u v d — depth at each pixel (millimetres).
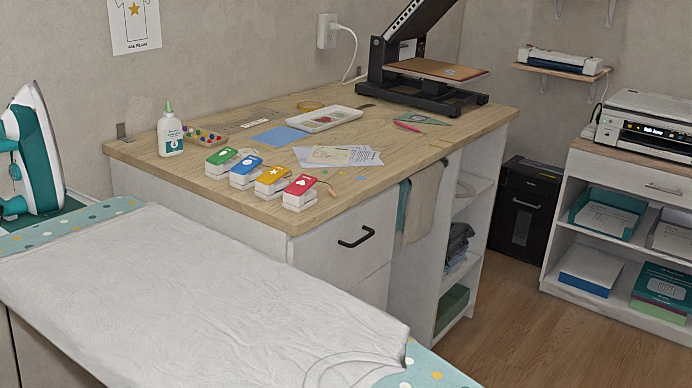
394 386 803
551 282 2559
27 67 1262
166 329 875
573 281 2528
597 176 2280
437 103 1882
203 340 858
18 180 1172
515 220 2810
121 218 1184
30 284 950
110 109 1463
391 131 1704
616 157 2215
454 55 2983
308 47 2023
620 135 2283
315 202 1222
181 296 955
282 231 1160
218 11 1652
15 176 1168
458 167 1801
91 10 1344
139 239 1114
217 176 1296
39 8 1245
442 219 1885
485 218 2220
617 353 2253
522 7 2748
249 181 1279
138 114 1536
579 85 2703
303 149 1516
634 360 2220
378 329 909
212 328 885
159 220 1188
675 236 2372
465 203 1957
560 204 2423
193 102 1677
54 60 1307
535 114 2869
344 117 1781
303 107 1836
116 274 1000
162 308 922
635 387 2081
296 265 1193
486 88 2980
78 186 1453
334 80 2204
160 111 1592
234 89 1795
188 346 844
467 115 1912
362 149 1544
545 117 2844
